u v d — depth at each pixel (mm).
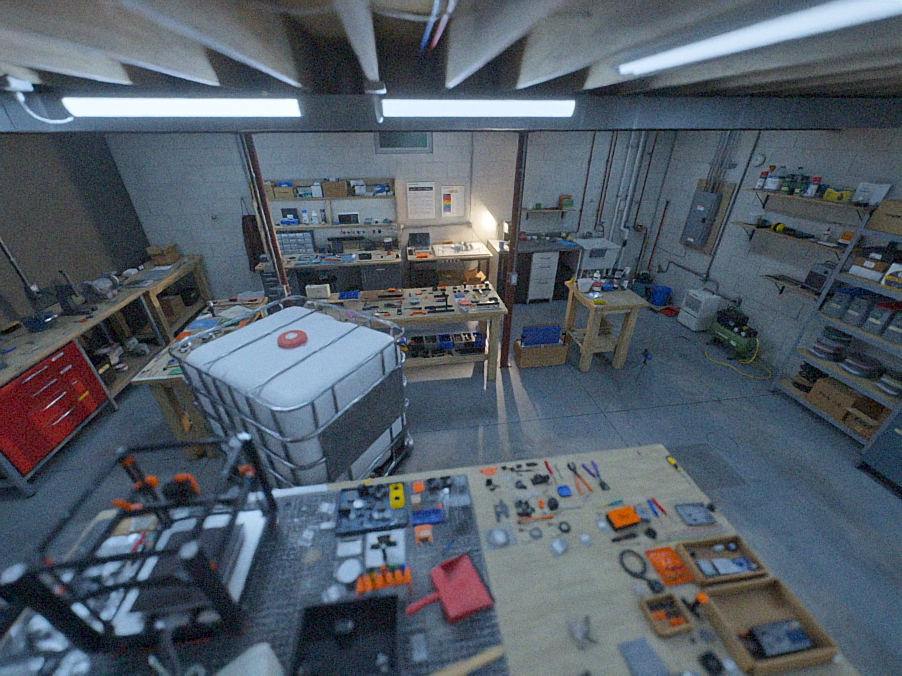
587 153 5210
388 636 1309
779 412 3437
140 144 4413
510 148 5031
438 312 3401
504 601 1413
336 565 1531
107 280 3681
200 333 2454
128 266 4565
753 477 2794
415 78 2680
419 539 1618
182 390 2632
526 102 2111
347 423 2138
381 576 1423
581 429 3252
